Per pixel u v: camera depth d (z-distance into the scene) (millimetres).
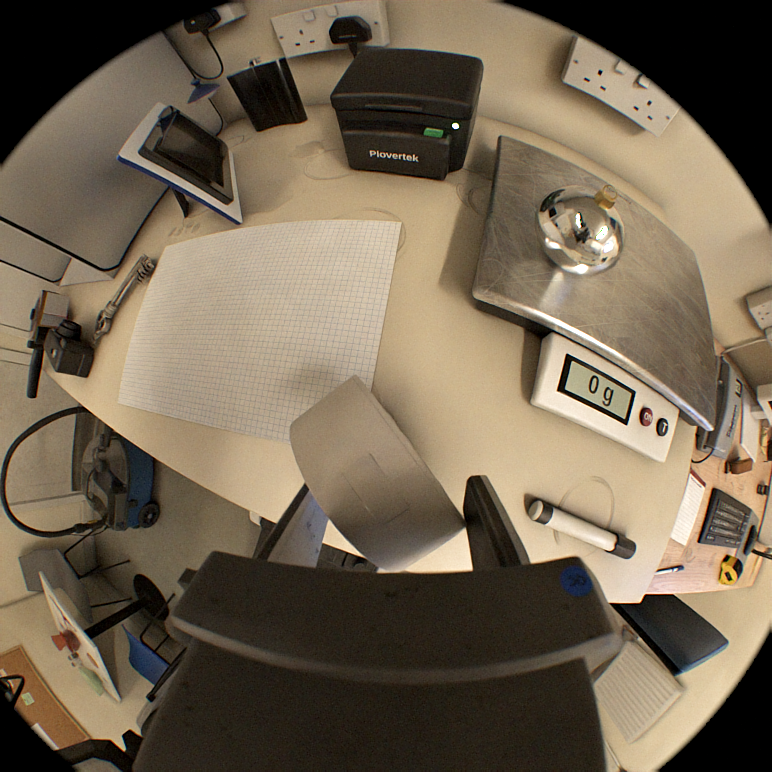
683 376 120
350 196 200
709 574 230
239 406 205
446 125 124
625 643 779
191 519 1201
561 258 116
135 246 241
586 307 136
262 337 204
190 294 217
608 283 132
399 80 92
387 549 95
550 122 140
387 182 196
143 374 222
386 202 196
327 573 52
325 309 198
